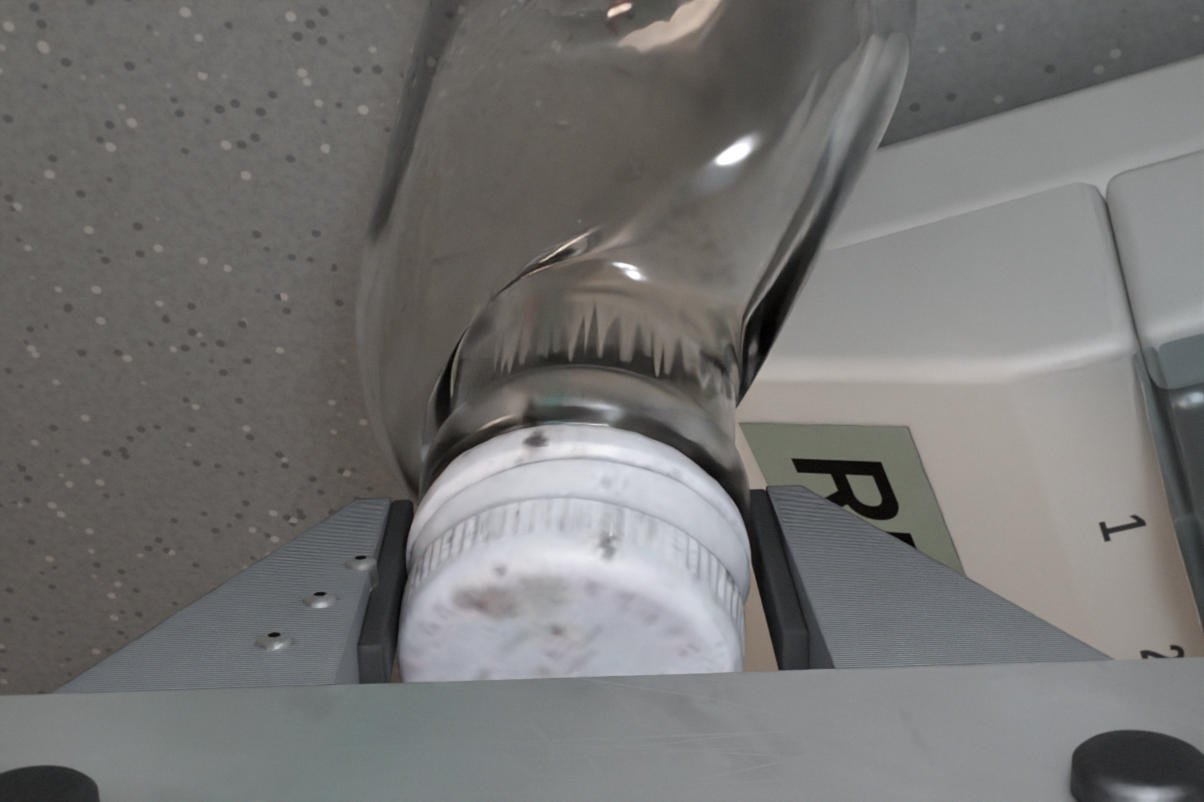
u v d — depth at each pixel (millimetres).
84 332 334
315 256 320
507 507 148
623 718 91
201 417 346
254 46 293
